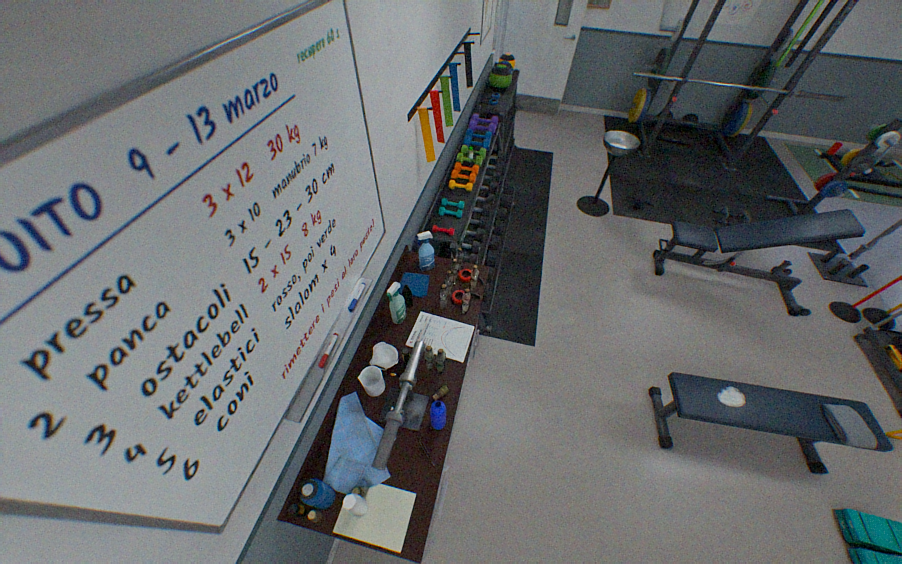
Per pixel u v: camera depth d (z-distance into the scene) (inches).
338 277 48.56
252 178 29.19
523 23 176.91
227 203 27.16
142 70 19.94
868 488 83.92
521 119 202.99
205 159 24.51
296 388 43.29
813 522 79.04
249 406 34.87
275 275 34.77
